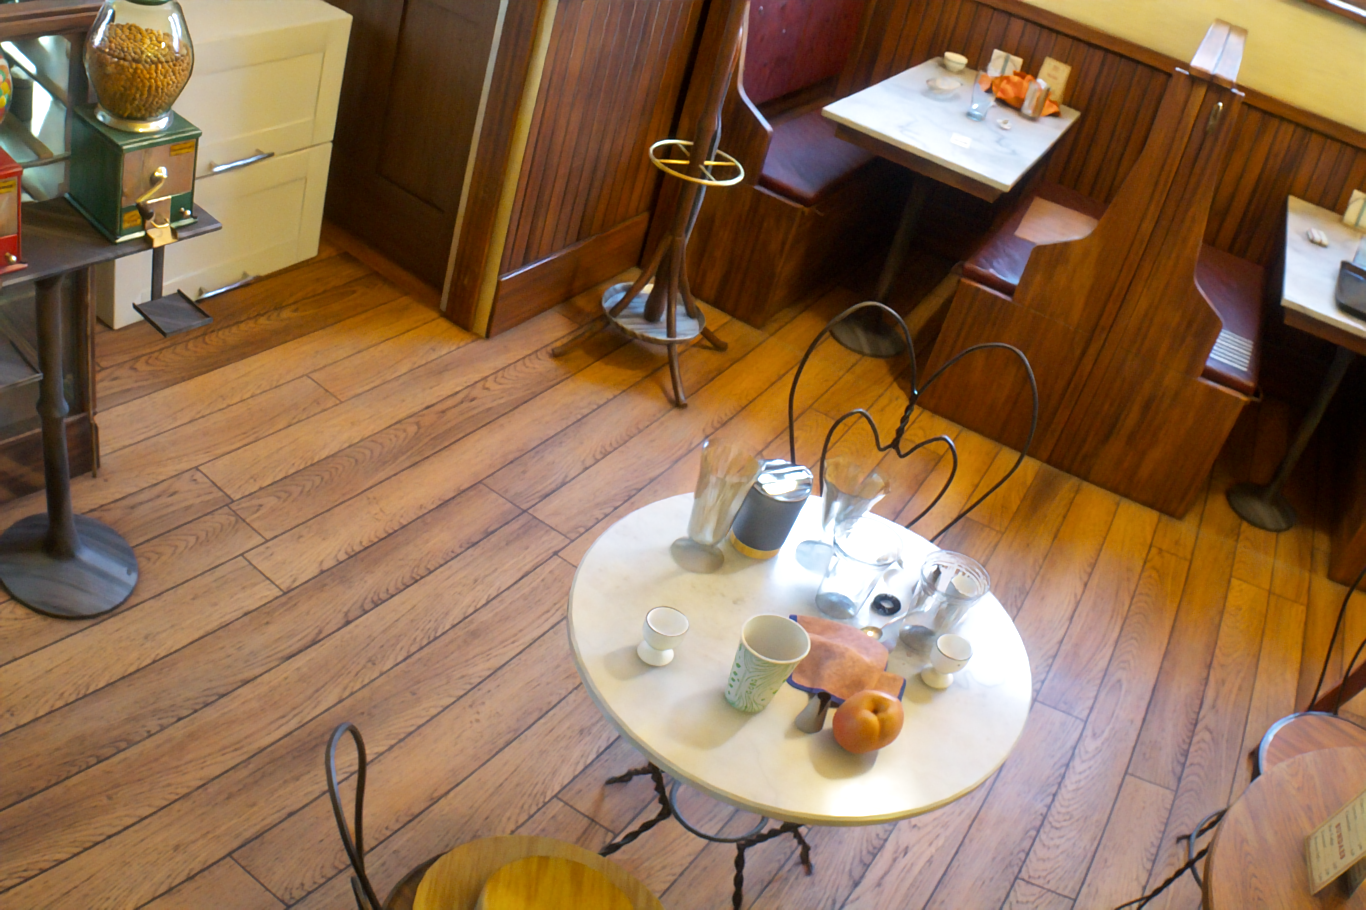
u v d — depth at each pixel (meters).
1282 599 2.430
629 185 3.485
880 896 1.477
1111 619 2.328
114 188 1.619
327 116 3.087
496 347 3.035
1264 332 3.638
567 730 1.784
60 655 1.578
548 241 3.180
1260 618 2.348
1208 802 1.707
